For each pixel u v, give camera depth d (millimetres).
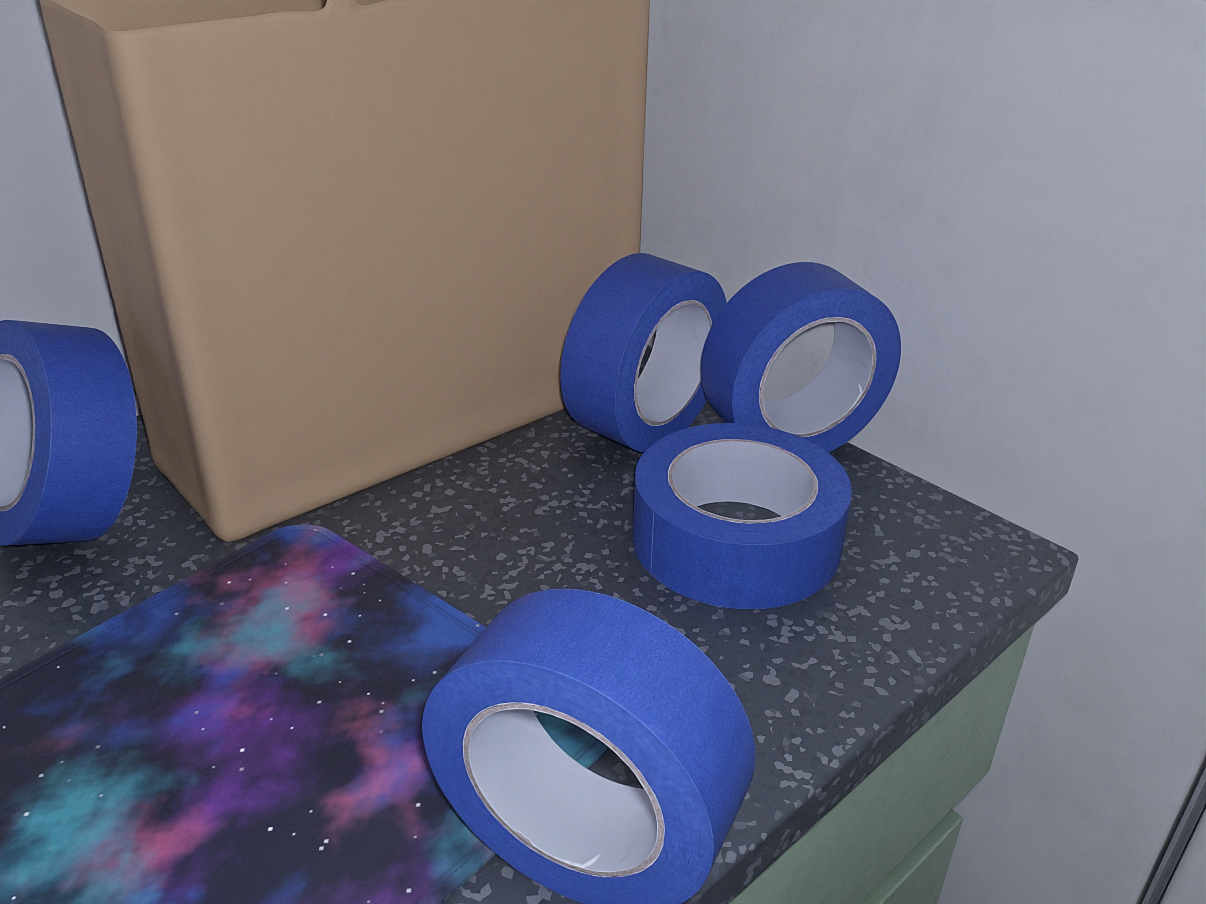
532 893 412
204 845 424
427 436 654
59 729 473
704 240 771
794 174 691
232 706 487
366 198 557
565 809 420
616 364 612
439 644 524
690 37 714
